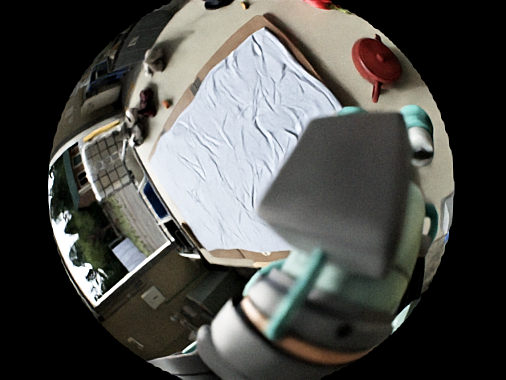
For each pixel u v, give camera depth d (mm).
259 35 246
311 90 263
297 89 276
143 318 1923
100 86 2171
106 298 1543
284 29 223
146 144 703
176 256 2820
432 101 114
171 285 2559
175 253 2827
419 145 55
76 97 1644
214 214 615
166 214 1303
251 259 634
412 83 140
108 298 1574
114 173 2713
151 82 491
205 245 802
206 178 541
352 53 172
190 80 400
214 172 506
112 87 2057
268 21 218
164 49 384
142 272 2223
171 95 466
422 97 137
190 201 671
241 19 242
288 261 55
